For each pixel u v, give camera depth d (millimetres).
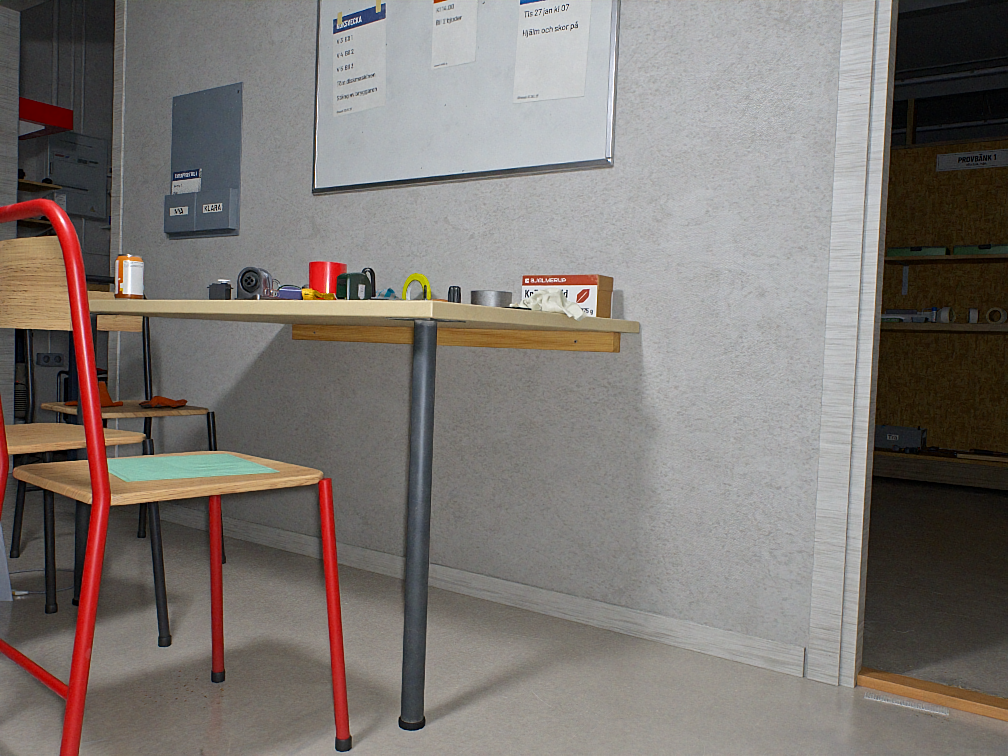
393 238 2460
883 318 4786
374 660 1813
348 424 2570
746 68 1874
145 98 3137
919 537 3291
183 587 2281
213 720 1503
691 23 1944
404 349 2441
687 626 1953
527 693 1672
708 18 1921
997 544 3218
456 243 2331
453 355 2341
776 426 1845
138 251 3172
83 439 1700
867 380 1740
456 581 2329
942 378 5118
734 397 1897
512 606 2225
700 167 1936
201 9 2946
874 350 1750
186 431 3019
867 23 1721
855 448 1754
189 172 2975
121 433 1823
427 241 2389
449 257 2346
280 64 2723
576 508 2128
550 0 2139
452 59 2316
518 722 1542
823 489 1779
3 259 1188
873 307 1732
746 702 1669
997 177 4945
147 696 1591
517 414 2224
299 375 2689
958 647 2038
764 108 1852
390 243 2467
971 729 1585
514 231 2224
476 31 2270
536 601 2183
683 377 1964
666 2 1978
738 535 1895
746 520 1885
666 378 1988
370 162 2492
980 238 4998
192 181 2962
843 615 1771
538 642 1962
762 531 1865
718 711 1622
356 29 2516
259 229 2788
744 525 1887
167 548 2686
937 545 3160
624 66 2040
